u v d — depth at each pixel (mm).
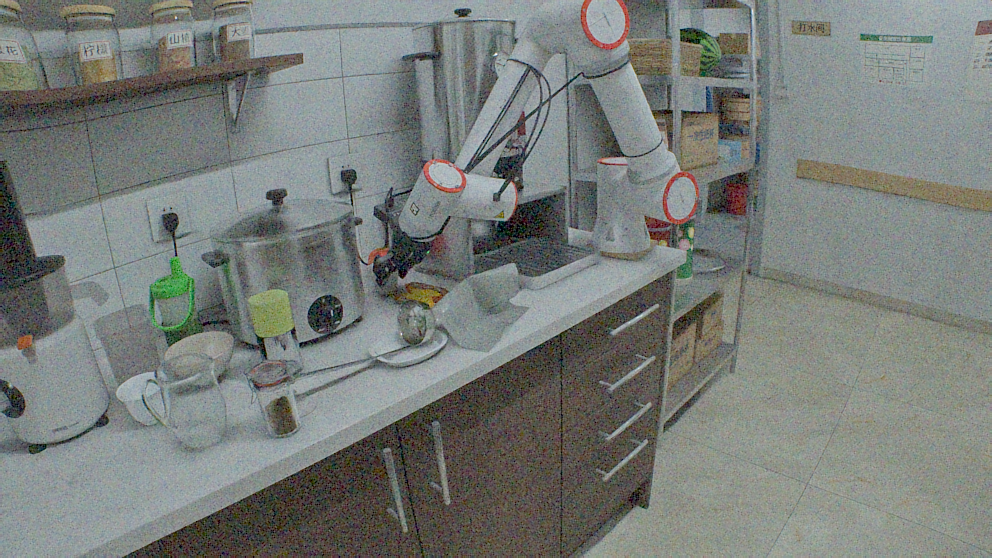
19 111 675
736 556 1427
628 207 1238
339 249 932
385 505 835
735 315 3017
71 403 630
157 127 902
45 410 602
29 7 693
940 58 2294
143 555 539
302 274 883
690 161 1825
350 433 707
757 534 1496
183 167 966
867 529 1413
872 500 1527
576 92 1818
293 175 1160
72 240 821
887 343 2536
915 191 2614
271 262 852
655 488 1762
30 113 719
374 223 1352
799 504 1585
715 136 1928
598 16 903
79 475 570
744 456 1864
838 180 2962
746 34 4473
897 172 2679
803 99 2973
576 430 1211
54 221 788
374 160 1307
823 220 3131
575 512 1310
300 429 696
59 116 753
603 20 910
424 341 894
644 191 1140
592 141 1943
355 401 761
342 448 702
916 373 2221
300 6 1060
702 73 1907
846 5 2552
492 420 985
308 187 1195
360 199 1305
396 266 1068
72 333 637
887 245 2855
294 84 1102
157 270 972
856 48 2609
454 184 922
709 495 1697
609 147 2029
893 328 2691
